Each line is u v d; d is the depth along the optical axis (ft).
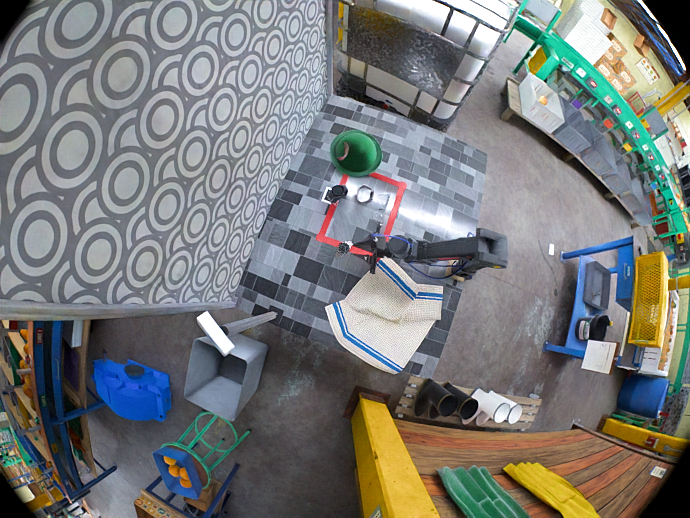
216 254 2.240
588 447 2.685
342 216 3.203
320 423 4.863
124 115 0.740
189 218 1.633
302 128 3.141
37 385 1.837
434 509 1.524
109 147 0.741
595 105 4.512
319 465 4.661
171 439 4.617
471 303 5.314
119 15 0.356
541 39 3.918
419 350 2.945
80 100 0.459
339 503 4.429
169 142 1.135
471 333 5.203
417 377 4.688
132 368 4.223
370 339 2.958
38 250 0.485
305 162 3.322
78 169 0.610
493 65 6.731
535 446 3.395
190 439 4.659
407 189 3.274
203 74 1.098
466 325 5.234
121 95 0.660
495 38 2.500
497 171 5.877
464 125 6.096
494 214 5.668
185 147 1.290
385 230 3.179
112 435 4.429
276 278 3.072
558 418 4.691
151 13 0.498
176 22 0.667
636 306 2.390
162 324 5.148
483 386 4.985
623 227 5.784
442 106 4.486
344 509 4.385
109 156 0.764
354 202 3.234
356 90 5.610
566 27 6.644
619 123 3.866
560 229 5.655
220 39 1.031
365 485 2.297
